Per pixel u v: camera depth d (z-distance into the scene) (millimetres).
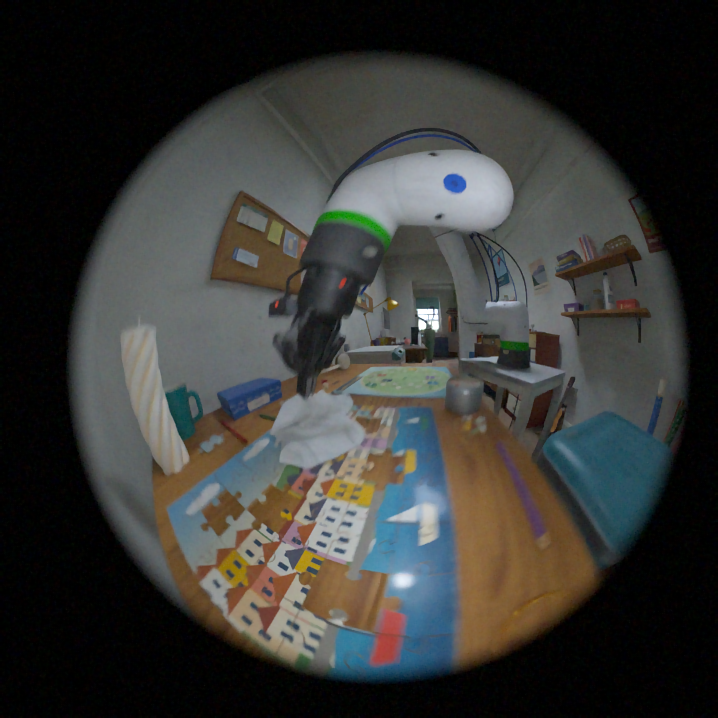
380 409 292
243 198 158
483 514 65
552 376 261
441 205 79
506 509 58
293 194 373
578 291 349
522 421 277
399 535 65
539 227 462
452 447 167
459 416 240
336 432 213
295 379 546
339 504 96
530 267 888
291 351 146
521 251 928
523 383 287
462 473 121
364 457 164
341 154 423
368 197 95
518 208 565
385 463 157
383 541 62
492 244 1507
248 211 212
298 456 151
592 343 307
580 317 392
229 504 56
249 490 83
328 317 183
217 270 211
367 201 97
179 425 92
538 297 920
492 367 448
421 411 270
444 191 63
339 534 65
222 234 170
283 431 188
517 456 111
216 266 202
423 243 2382
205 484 56
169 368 116
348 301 163
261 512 67
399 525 74
